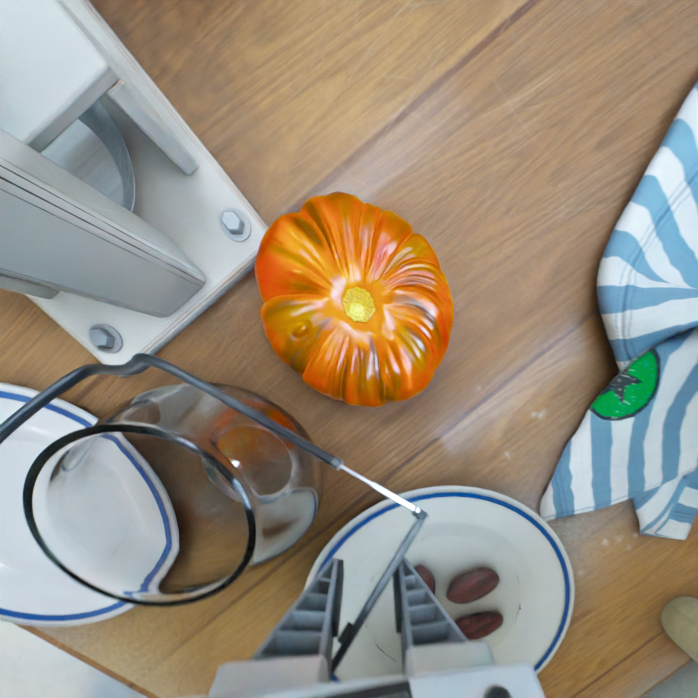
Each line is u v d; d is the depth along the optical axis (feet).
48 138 0.394
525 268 0.717
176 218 0.571
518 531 0.866
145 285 0.498
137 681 0.842
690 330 0.700
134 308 0.524
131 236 0.428
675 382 0.718
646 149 0.691
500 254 0.701
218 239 0.590
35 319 0.597
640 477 0.876
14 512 0.671
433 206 0.654
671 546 1.028
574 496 0.846
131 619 0.793
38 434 0.626
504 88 0.619
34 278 0.376
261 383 0.693
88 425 0.627
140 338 0.612
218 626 0.838
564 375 0.804
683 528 1.004
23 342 0.604
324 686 0.267
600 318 0.778
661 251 0.736
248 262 0.609
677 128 0.654
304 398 0.716
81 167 0.523
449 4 0.571
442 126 0.619
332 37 0.557
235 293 0.639
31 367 0.617
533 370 0.787
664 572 1.055
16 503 0.667
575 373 0.807
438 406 0.772
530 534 0.871
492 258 0.700
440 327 0.592
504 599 0.958
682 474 0.910
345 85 0.578
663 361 0.695
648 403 0.759
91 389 0.643
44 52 0.366
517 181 0.667
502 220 0.682
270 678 0.307
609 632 1.091
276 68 0.557
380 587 0.441
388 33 0.568
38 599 0.708
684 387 0.737
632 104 0.663
